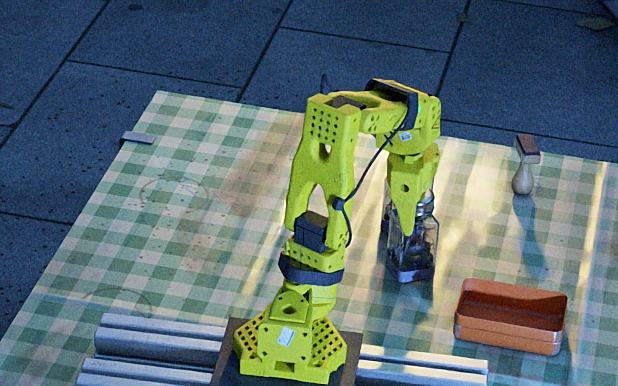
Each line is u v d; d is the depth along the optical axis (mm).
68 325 1828
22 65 3779
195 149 2136
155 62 3823
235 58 3858
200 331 1764
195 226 1995
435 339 1841
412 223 1862
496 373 1798
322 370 1685
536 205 2070
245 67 3826
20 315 1838
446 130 3643
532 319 1877
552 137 3646
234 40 3929
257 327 1739
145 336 1752
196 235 1980
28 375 1755
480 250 1985
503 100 3763
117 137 3549
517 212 2055
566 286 1934
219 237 1979
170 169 2094
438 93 3778
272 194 2060
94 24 3956
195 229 1990
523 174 2071
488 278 1939
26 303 1856
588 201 2084
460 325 1829
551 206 2070
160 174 2084
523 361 1817
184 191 2055
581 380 1796
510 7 4142
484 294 1888
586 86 3835
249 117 2208
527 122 3689
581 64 3920
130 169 2090
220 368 1706
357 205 2050
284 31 3978
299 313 1666
